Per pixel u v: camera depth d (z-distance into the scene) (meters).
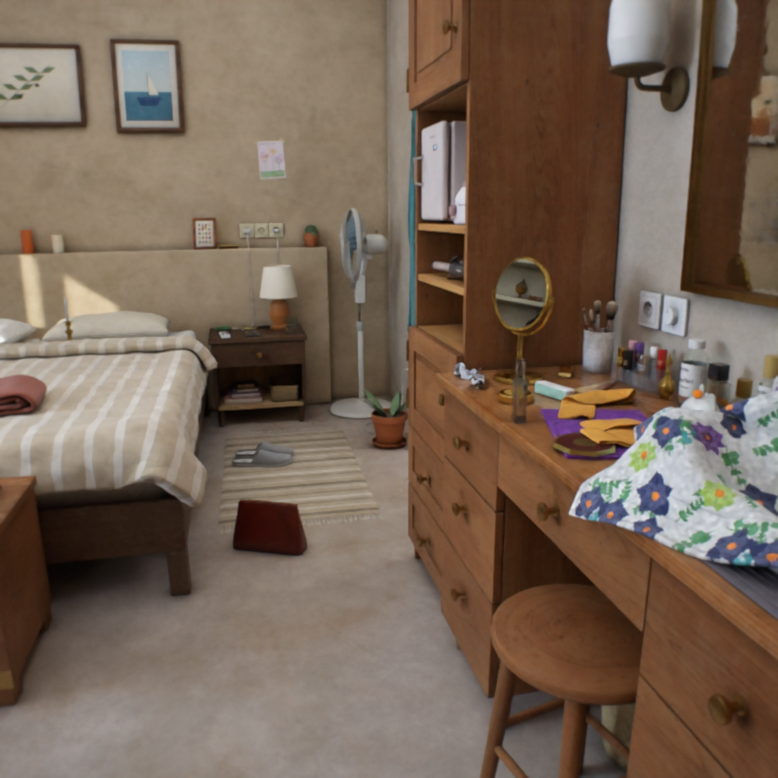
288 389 3.822
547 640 1.131
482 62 1.533
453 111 1.987
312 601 2.071
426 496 2.047
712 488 0.806
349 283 4.211
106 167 3.760
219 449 3.424
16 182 3.678
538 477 1.170
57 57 3.556
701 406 1.036
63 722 1.559
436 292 2.116
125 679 1.713
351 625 1.948
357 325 3.966
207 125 3.822
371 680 1.713
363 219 4.137
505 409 1.361
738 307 1.307
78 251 3.832
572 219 1.669
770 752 0.657
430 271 2.096
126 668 1.756
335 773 1.420
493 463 1.379
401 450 3.394
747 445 0.881
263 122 3.883
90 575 2.219
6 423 2.063
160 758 1.457
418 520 2.189
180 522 2.046
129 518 2.010
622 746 1.249
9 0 3.463
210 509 2.725
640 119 1.580
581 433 1.167
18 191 3.691
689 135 1.413
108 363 2.897
